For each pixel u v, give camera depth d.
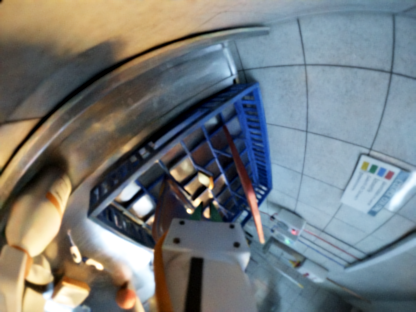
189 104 0.322
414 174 0.137
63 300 0.178
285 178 0.596
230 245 0.106
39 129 0.076
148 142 0.288
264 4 0.087
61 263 0.207
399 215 0.201
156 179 0.344
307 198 0.554
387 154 0.193
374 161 0.229
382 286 0.323
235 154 0.293
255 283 1.703
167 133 0.286
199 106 0.339
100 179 0.256
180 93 0.317
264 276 1.735
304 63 0.250
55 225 0.116
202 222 0.137
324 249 0.657
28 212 0.079
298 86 0.303
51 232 0.105
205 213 0.525
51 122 0.084
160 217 0.268
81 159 0.218
